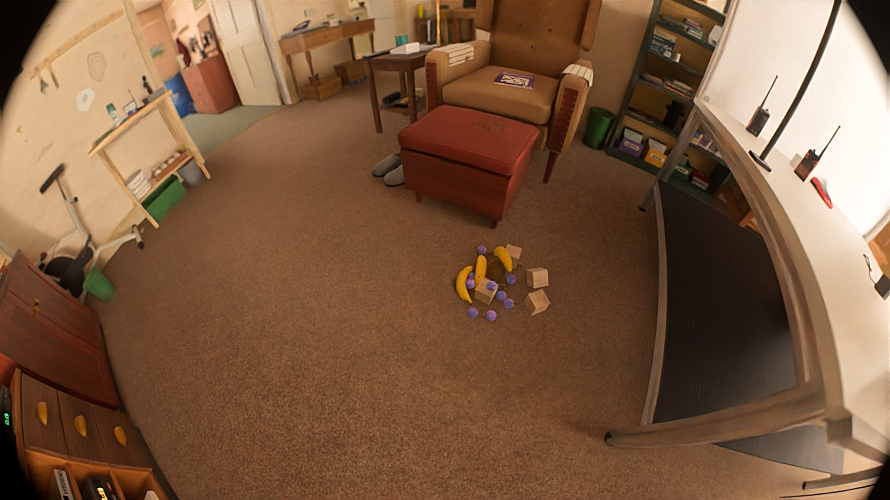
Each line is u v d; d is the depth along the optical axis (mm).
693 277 710
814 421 103
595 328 864
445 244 1080
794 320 193
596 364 786
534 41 1206
